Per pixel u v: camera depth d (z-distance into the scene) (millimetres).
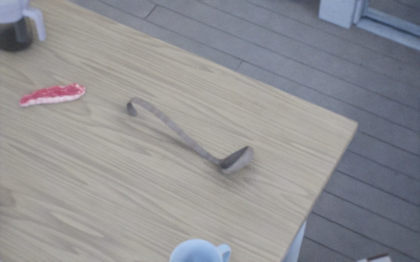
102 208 1732
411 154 2788
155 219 1718
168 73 1961
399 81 2987
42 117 1876
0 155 1810
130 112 1877
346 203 2666
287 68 3013
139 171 1790
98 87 1932
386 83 2977
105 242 1684
